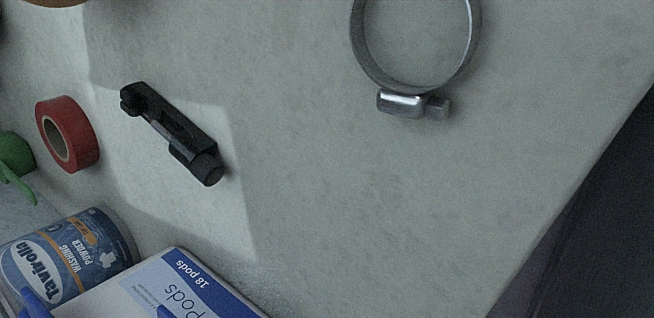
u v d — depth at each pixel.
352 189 0.189
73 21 0.290
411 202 0.171
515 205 0.144
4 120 0.488
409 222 0.176
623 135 0.644
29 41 0.352
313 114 0.186
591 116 0.120
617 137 0.697
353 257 0.206
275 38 0.182
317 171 0.198
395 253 0.187
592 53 0.114
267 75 0.194
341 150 0.184
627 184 0.412
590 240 0.421
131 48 0.257
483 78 0.135
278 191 0.222
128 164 0.324
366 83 0.163
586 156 0.125
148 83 0.261
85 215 0.370
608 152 0.692
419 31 0.142
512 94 0.131
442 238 0.168
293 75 0.184
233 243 0.271
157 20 0.230
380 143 0.169
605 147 0.122
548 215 0.139
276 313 0.272
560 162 0.130
